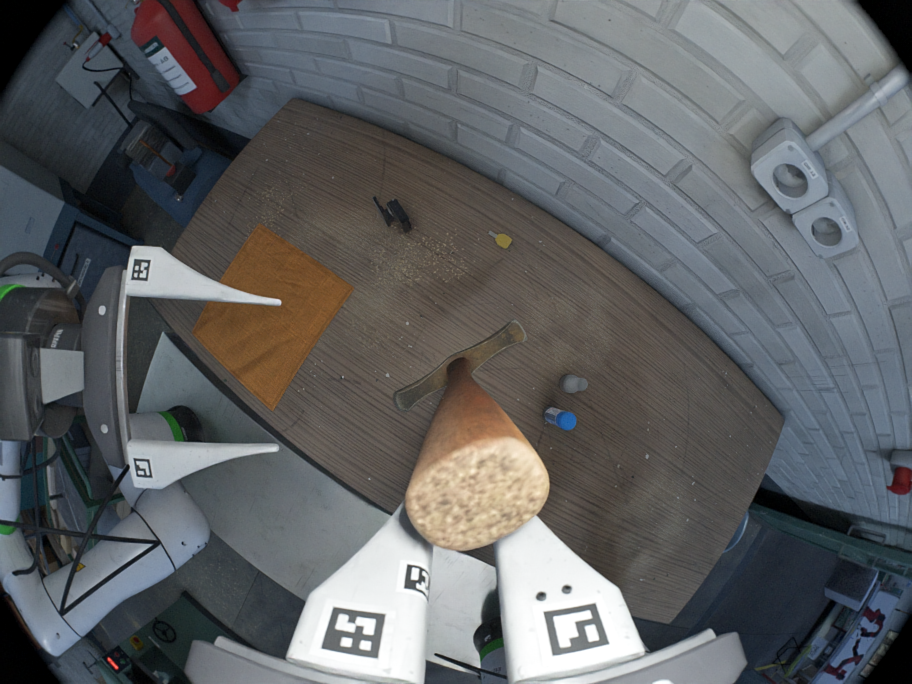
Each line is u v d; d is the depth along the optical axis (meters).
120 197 1.404
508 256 0.560
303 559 0.560
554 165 0.455
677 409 0.545
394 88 0.455
